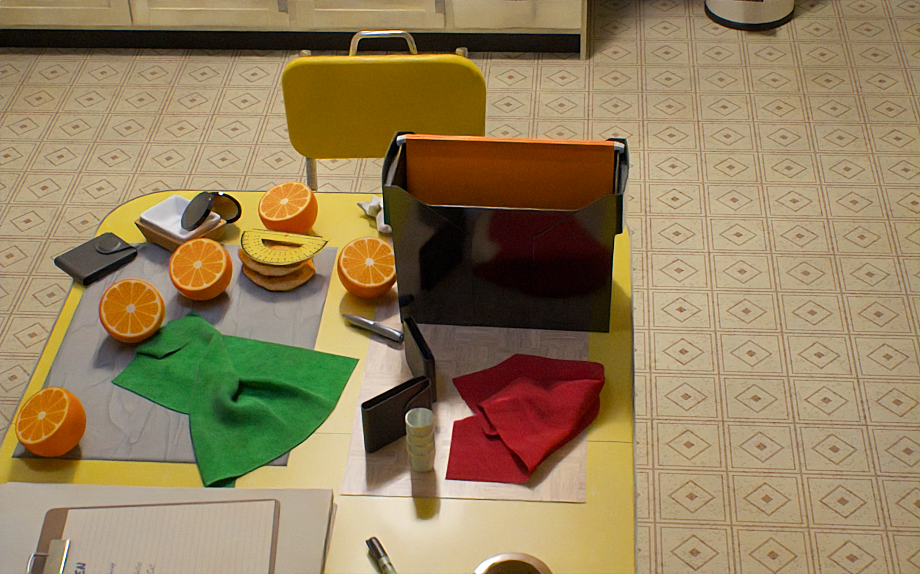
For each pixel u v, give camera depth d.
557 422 2.179
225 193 2.574
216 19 4.499
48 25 4.578
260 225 2.620
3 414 3.394
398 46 4.605
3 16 4.548
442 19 4.442
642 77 4.449
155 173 4.134
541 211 2.236
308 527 2.037
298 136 2.974
